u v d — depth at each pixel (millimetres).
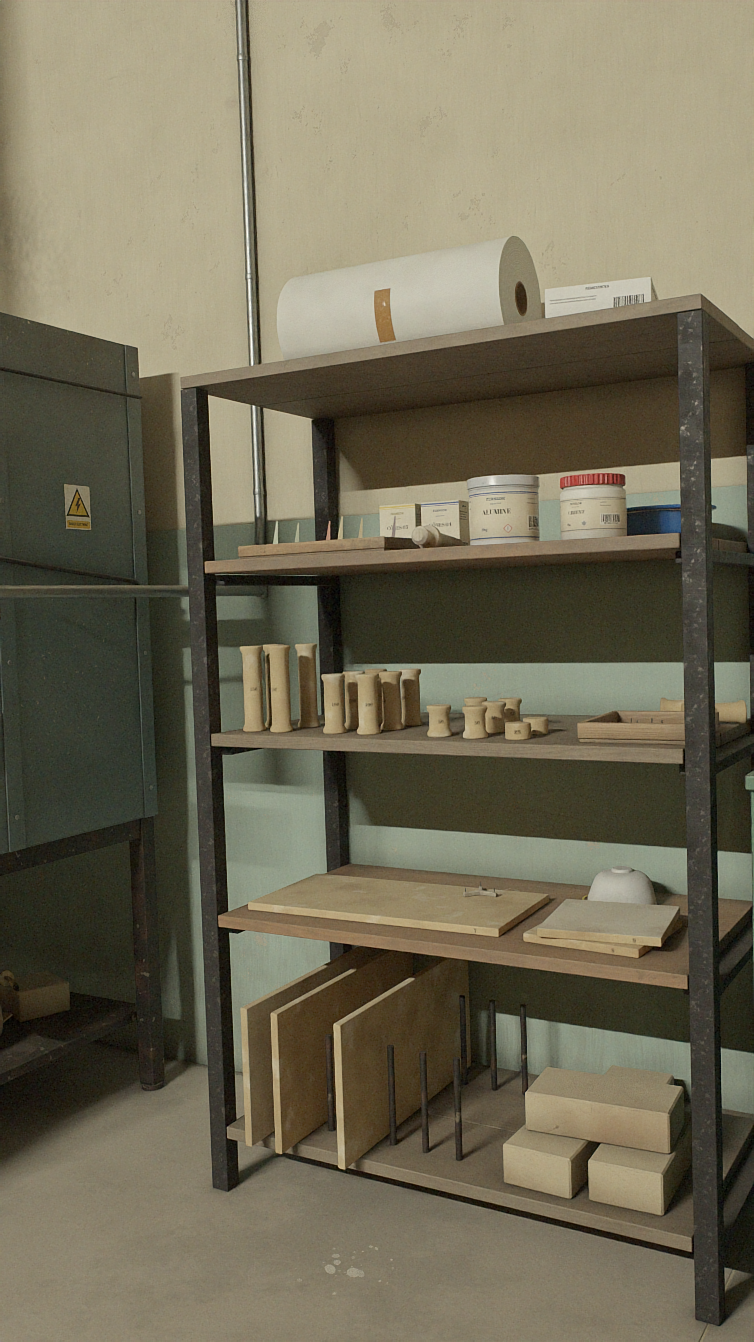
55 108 2722
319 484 2382
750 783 1499
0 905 2973
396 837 2384
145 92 2589
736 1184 1857
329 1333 1666
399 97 2282
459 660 2289
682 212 2027
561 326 1676
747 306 1983
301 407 2242
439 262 1931
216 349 2537
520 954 1769
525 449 2198
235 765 2576
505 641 2238
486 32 2185
